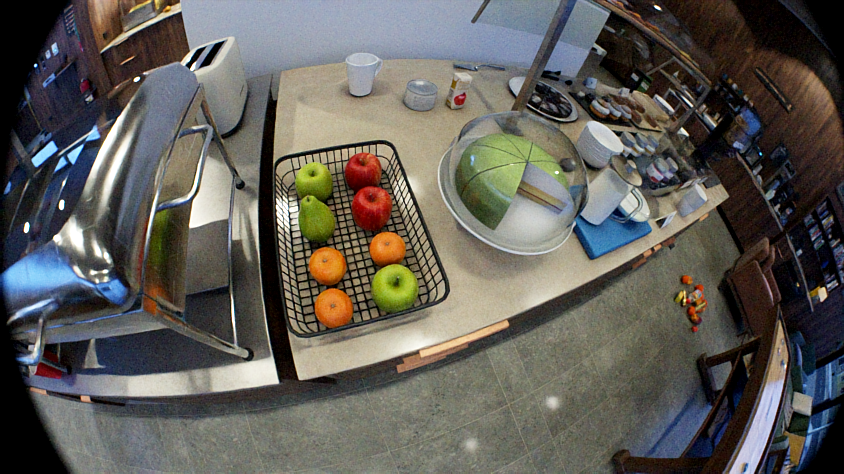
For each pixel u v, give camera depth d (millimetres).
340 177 544
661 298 1716
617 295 1639
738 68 1991
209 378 301
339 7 654
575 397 1241
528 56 1056
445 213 550
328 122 623
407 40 852
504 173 415
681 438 1119
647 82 3580
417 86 684
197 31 481
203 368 305
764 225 2049
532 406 1190
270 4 544
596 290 1624
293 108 631
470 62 954
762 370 637
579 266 553
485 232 437
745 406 556
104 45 829
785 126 1524
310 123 611
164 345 296
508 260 524
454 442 1046
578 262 558
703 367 1388
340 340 391
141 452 527
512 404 1183
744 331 1781
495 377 1244
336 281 411
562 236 464
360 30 757
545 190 465
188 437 719
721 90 2482
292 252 437
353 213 460
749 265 1557
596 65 1965
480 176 417
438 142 654
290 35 671
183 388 275
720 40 2060
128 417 596
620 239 591
